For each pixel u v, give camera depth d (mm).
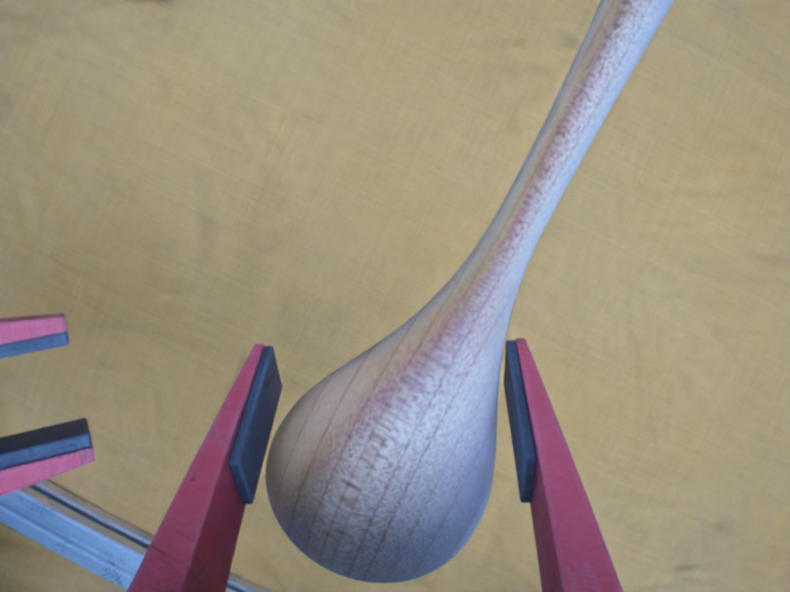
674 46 382
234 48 384
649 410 397
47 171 390
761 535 403
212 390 398
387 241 391
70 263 394
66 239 393
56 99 387
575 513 89
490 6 382
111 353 397
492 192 389
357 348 396
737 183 388
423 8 382
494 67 384
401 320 395
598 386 396
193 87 386
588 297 393
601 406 397
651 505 402
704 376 396
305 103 386
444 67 384
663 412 397
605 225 390
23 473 78
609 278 392
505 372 129
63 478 403
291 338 396
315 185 389
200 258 393
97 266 394
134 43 384
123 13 383
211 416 399
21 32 384
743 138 386
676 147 386
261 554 405
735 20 381
